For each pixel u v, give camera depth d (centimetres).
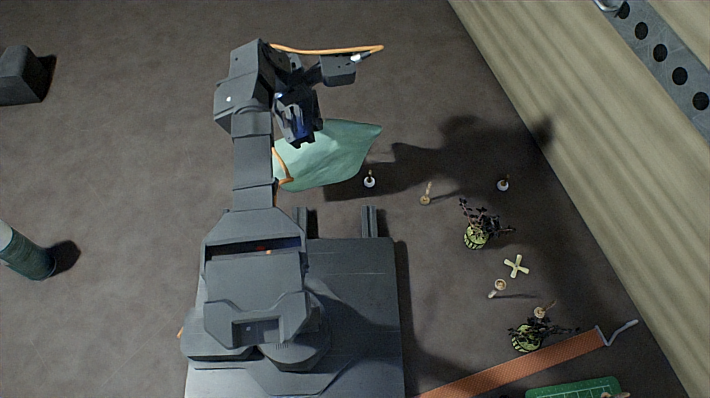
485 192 104.1
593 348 88.2
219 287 43.6
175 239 97.5
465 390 84.5
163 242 97.1
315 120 79.3
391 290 89.5
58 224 98.5
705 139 66.8
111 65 119.8
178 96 115.3
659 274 83.7
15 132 109.5
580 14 84.9
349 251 93.0
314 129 78.1
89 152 107.2
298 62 71.8
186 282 93.2
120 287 92.4
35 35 124.6
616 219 90.9
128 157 106.7
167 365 85.7
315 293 88.0
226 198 102.2
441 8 131.9
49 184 103.0
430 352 87.7
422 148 109.3
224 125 57.2
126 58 121.0
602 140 88.7
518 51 107.1
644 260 86.5
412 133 111.3
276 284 44.0
